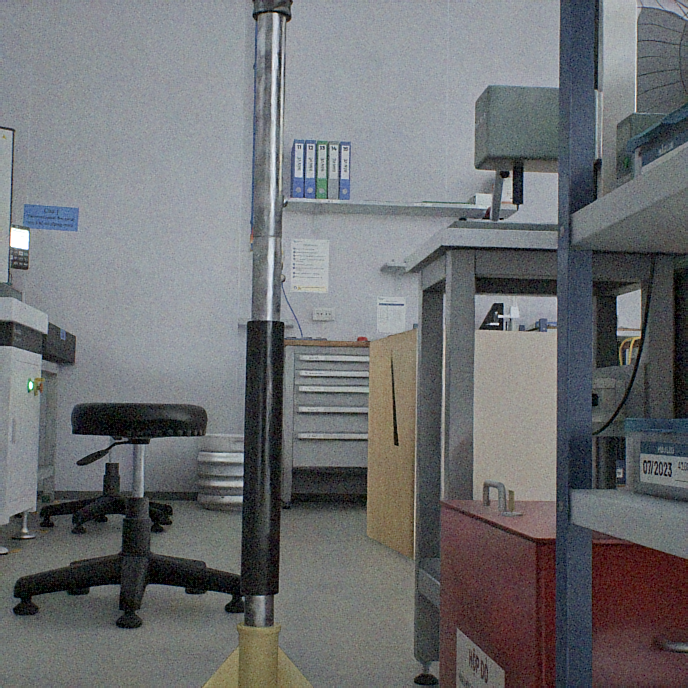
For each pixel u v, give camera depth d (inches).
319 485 245.74
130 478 242.05
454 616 60.85
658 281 71.41
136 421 103.14
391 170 251.84
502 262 70.46
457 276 70.12
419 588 78.39
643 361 72.04
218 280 246.47
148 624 99.41
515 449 150.23
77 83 245.92
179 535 172.53
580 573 42.79
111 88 246.60
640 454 40.41
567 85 42.79
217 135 248.35
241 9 250.56
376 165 251.57
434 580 73.25
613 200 37.82
